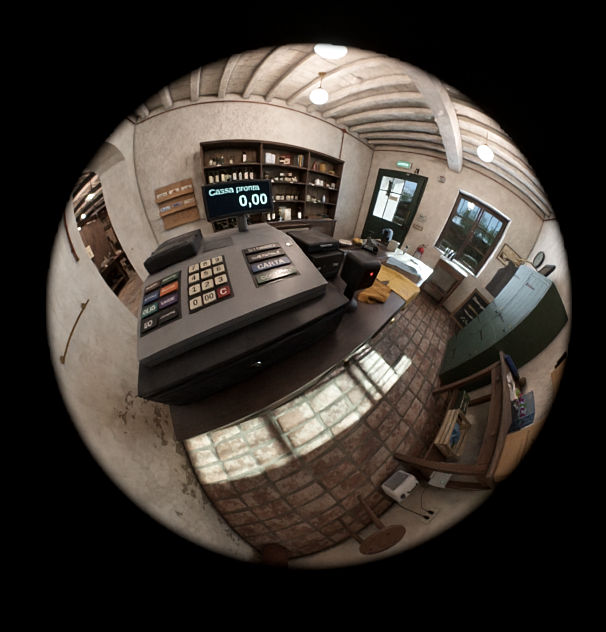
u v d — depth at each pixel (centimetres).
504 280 60.8
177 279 15.3
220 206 21.3
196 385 12.9
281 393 20.7
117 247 269.6
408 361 117.4
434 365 112.2
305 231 44.3
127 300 123.3
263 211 27.8
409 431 66.9
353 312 36.4
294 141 108.5
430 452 35.5
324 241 37.8
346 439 68.6
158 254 14.1
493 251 81.4
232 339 15.8
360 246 79.2
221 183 18.3
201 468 34.6
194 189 95.5
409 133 63.6
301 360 25.7
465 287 146.1
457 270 131.5
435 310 186.7
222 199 20.6
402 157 126.9
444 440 34.1
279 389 21.1
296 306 21.1
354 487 39.0
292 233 41.2
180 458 30.4
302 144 116.6
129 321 48.0
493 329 52.7
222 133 58.4
